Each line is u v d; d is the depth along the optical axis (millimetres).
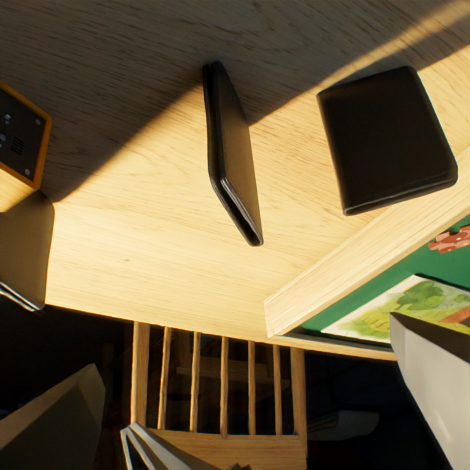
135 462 371
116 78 343
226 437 1013
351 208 314
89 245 514
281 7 306
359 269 515
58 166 412
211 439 997
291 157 428
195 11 304
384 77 351
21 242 392
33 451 103
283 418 2713
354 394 2339
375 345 700
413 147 315
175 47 326
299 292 590
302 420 1098
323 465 2984
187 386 1946
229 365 1994
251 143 410
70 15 296
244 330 724
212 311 663
